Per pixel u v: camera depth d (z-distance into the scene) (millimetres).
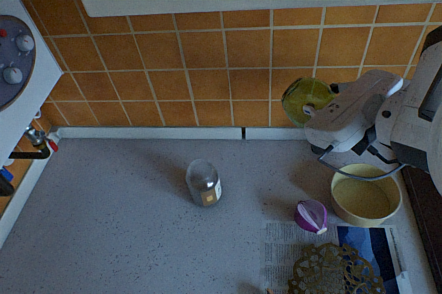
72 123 959
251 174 834
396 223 715
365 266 649
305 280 656
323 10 623
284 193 789
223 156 880
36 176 887
